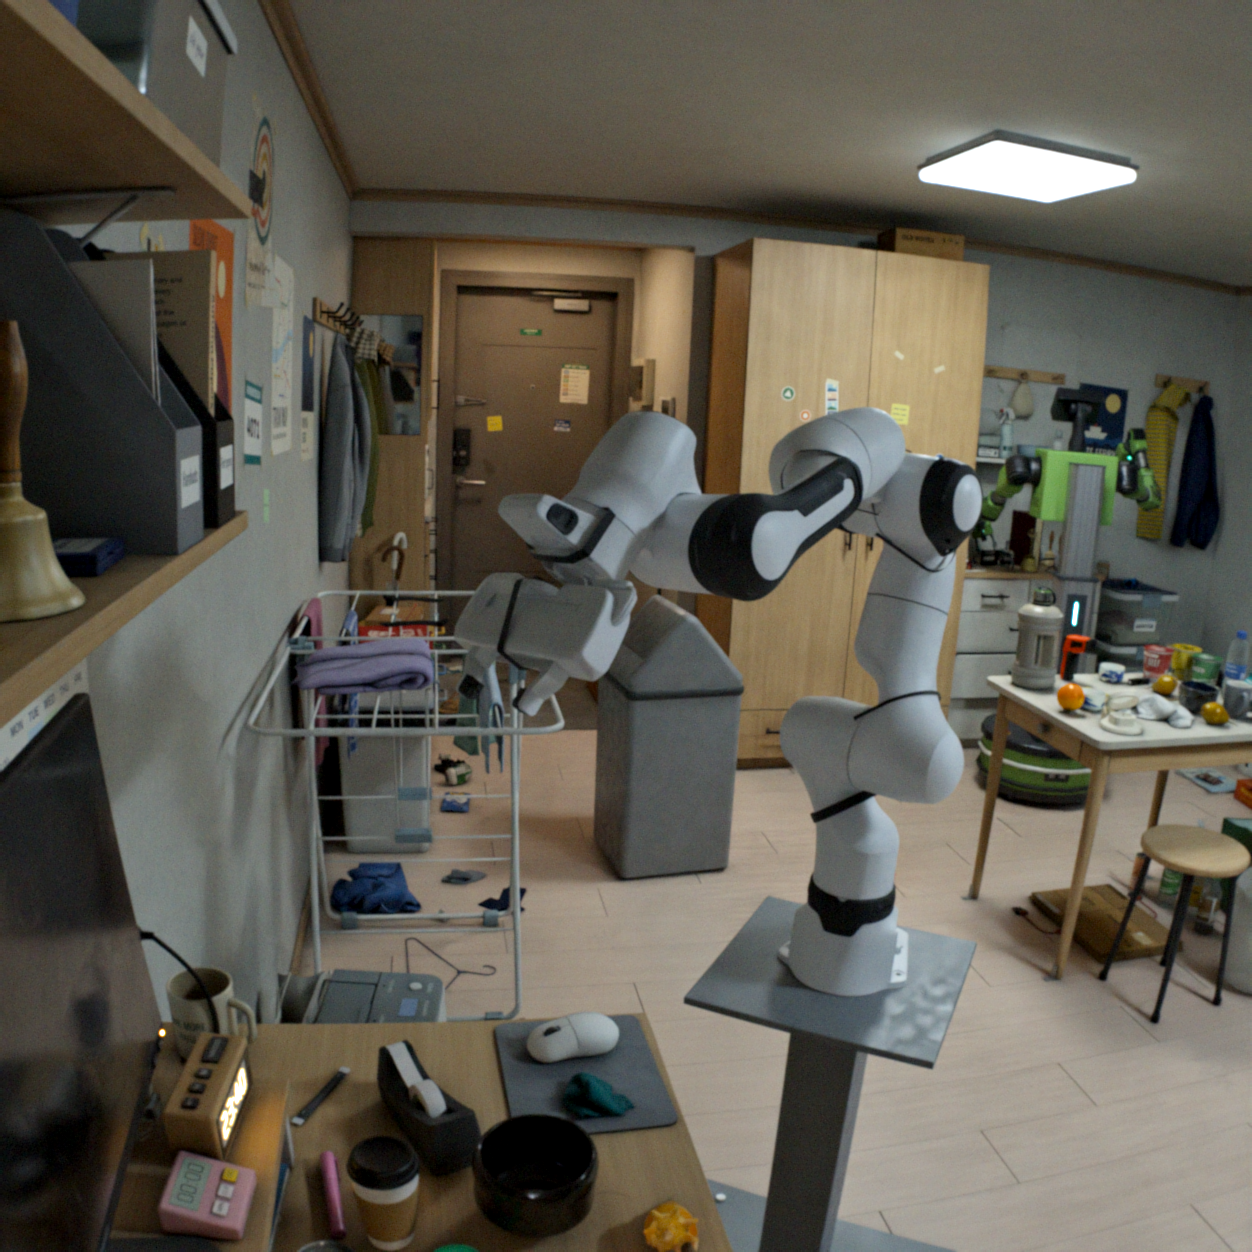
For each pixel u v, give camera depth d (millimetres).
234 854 1871
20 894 558
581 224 4156
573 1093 1087
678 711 3133
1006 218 3870
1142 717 2658
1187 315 4751
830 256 3786
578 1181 861
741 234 4282
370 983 1706
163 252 810
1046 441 4765
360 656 2159
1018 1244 1713
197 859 1564
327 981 1721
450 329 5288
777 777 4181
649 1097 1107
